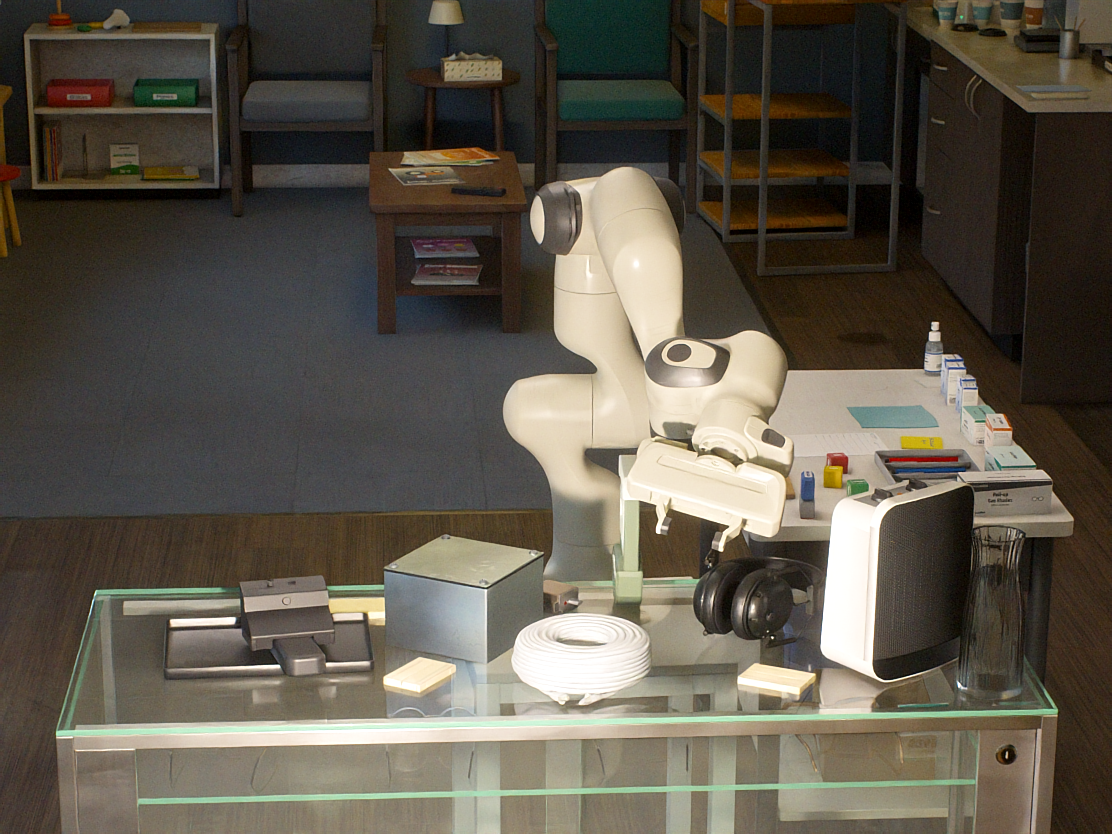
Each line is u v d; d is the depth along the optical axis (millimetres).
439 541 3622
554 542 4141
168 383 8324
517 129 11188
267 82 10835
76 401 8123
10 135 11025
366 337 8878
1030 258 8072
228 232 10354
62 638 6253
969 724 3367
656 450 3519
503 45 11077
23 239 10200
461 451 7682
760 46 11165
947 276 9236
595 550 4105
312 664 3371
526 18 11051
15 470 7467
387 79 11081
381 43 10439
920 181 10710
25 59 10626
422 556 3563
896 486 3481
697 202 10675
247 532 6986
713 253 10105
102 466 7510
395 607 3529
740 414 3523
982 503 4705
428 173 9227
